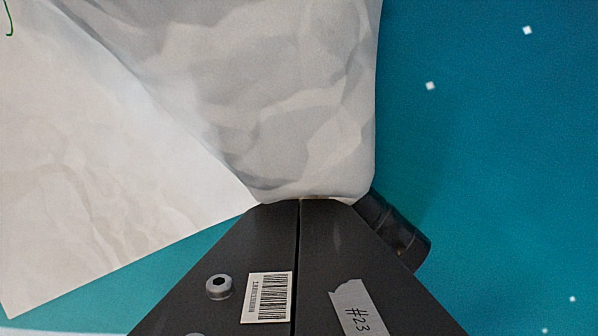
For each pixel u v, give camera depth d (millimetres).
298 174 114
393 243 175
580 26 200
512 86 200
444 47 200
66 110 196
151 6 84
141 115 186
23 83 196
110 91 185
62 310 200
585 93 200
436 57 200
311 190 120
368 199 176
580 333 201
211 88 96
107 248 199
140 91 177
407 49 200
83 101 193
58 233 199
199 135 108
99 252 199
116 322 200
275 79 99
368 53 122
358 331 85
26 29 183
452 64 200
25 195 199
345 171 121
